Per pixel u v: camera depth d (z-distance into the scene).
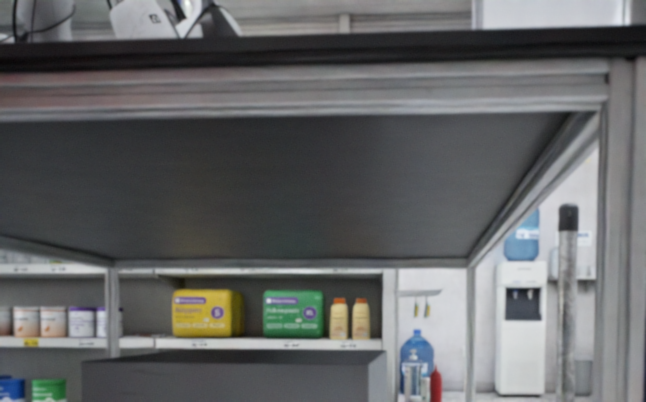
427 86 0.518
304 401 0.823
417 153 0.790
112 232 1.507
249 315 2.907
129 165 0.858
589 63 0.501
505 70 0.506
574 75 0.507
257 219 1.304
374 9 5.103
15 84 0.537
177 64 0.520
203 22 1.104
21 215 1.271
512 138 0.723
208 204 1.141
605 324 0.510
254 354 1.044
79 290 2.958
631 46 0.488
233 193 1.042
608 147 0.504
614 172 0.503
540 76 0.510
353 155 0.801
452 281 5.271
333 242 1.673
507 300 4.983
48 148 0.776
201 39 0.512
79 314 2.684
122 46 0.517
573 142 0.625
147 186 0.991
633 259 0.505
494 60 0.507
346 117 0.652
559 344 2.231
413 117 0.651
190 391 0.834
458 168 0.865
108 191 1.031
